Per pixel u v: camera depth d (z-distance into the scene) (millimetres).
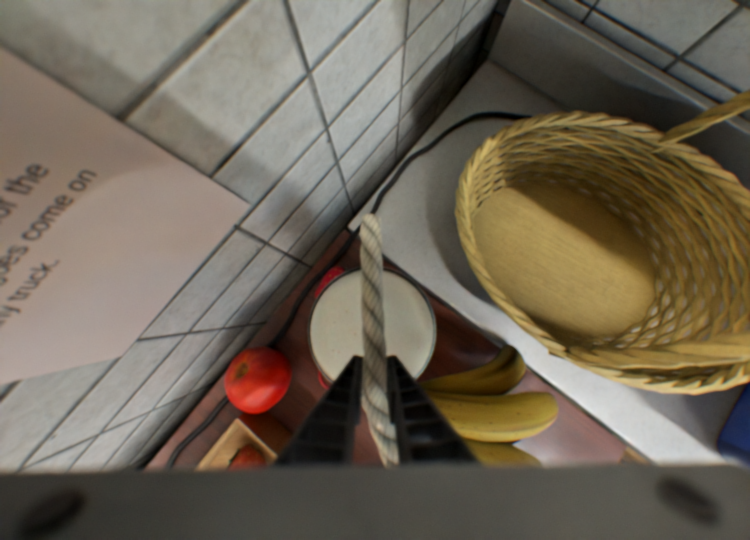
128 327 167
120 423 234
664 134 259
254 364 261
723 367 235
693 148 256
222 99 126
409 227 339
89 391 177
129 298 153
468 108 367
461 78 414
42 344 128
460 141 359
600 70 308
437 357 313
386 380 136
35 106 79
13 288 104
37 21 71
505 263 326
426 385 242
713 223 275
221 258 203
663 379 225
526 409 206
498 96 370
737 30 238
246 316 313
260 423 279
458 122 357
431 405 100
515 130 265
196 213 154
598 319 314
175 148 122
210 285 214
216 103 125
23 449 162
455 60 343
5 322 109
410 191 348
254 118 147
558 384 307
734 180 251
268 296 330
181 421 358
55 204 98
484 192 327
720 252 275
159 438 332
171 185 131
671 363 155
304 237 306
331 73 174
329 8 142
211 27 104
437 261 332
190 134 124
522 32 327
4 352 116
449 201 345
